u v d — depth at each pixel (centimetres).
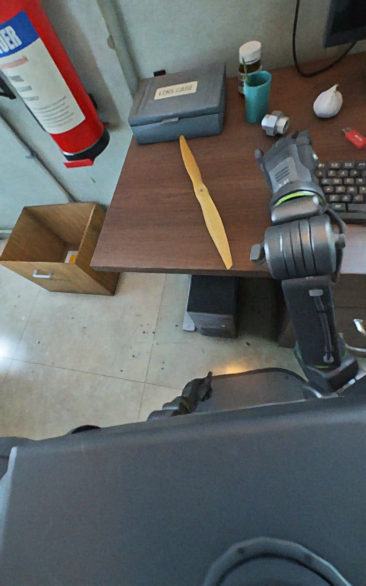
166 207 53.5
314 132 51.6
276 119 50.4
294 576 8.5
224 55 63.8
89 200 126.3
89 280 120.8
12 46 48.2
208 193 50.4
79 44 60.0
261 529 10.2
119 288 138.7
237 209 48.6
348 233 41.1
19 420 122.1
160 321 124.6
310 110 54.4
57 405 120.4
